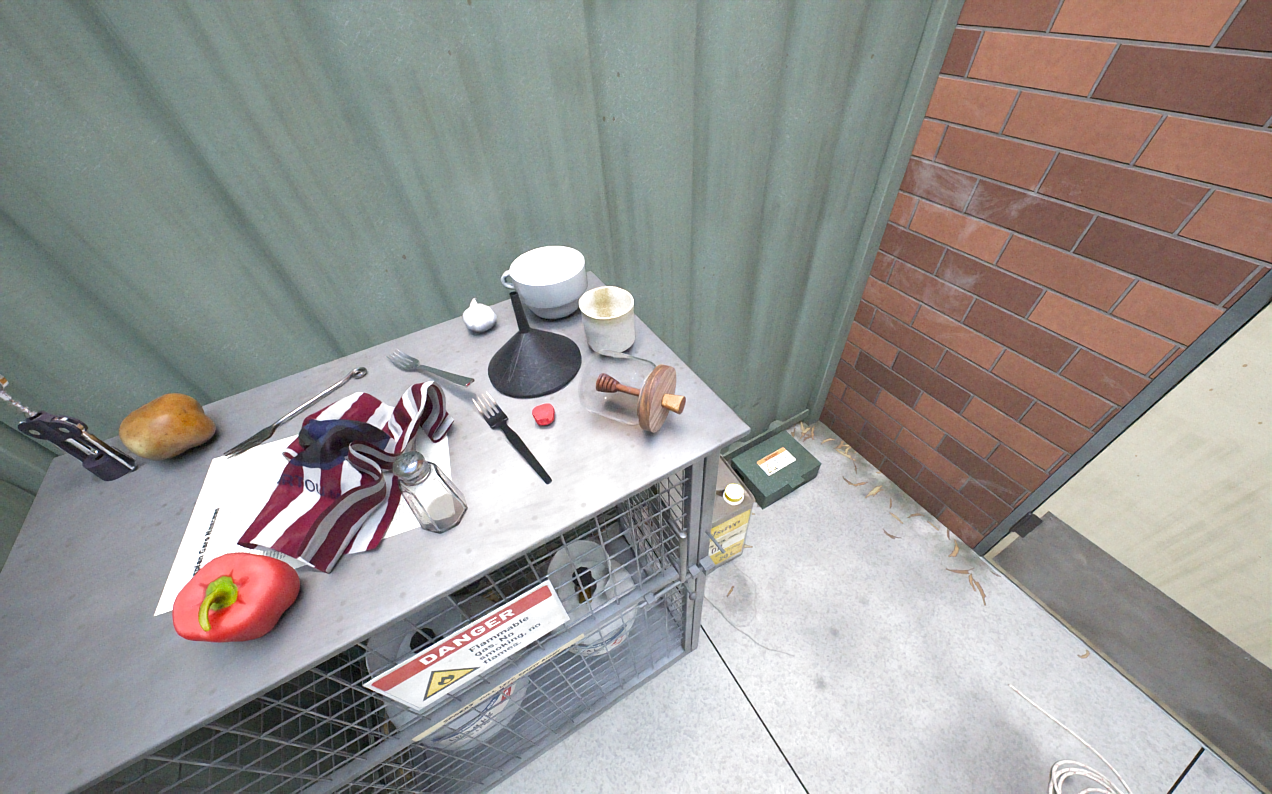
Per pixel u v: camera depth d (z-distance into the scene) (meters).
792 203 1.075
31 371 0.575
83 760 0.371
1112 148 0.832
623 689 1.213
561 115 0.704
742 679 1.263
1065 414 1.077
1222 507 0.897
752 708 1.215
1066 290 0.978
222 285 0.620
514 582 1.496
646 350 0.685
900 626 1.329
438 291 0.798
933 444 1.440
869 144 1.084
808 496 1.646
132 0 0.445
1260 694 0.964
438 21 0.567
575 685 1.249
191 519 0.526
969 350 1.216
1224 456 0.865
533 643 1.330
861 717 1.186
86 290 0.571
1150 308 0.874
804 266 1.247
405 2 0.542
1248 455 0.837
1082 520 1.137
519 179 0.752
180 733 0.381
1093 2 0.781
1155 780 1.066
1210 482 0.898
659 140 0.810
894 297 1.349
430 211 0.694
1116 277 0.899
